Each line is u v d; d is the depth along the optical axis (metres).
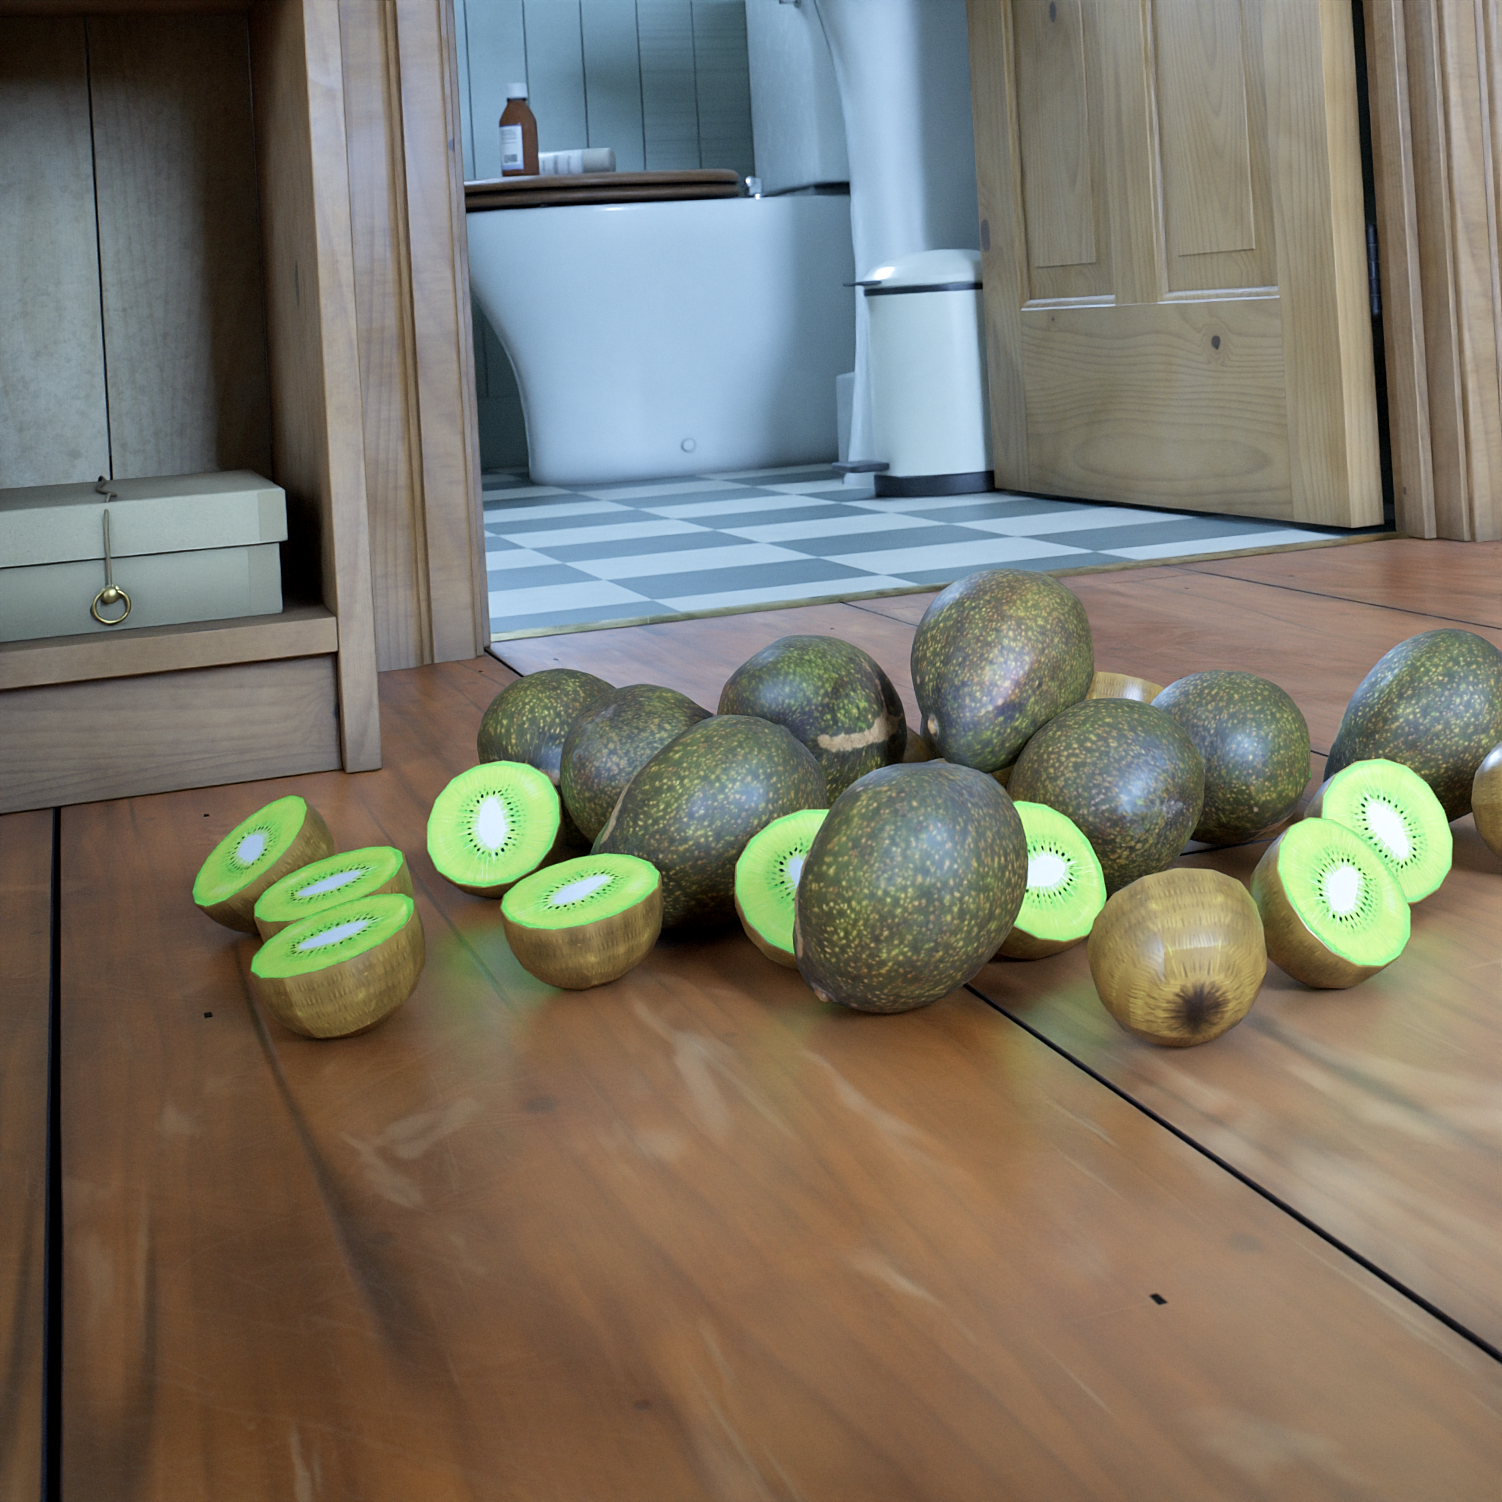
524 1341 0.564
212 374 1.649
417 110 1.735
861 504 2.884
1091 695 1.193
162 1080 0.782
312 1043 0.813
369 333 1.705
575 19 4.182
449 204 1.742
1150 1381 0.523
